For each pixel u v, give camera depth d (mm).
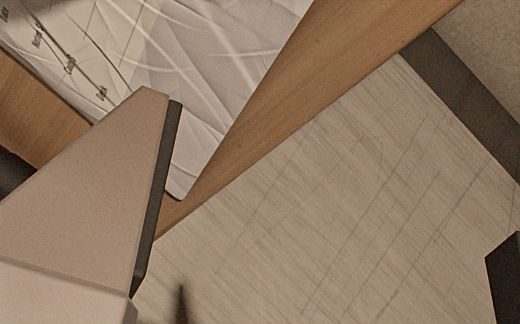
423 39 1048
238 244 714
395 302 800
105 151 76
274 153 792
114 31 304
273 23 265
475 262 905
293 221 766
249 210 739
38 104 385
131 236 69
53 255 63
